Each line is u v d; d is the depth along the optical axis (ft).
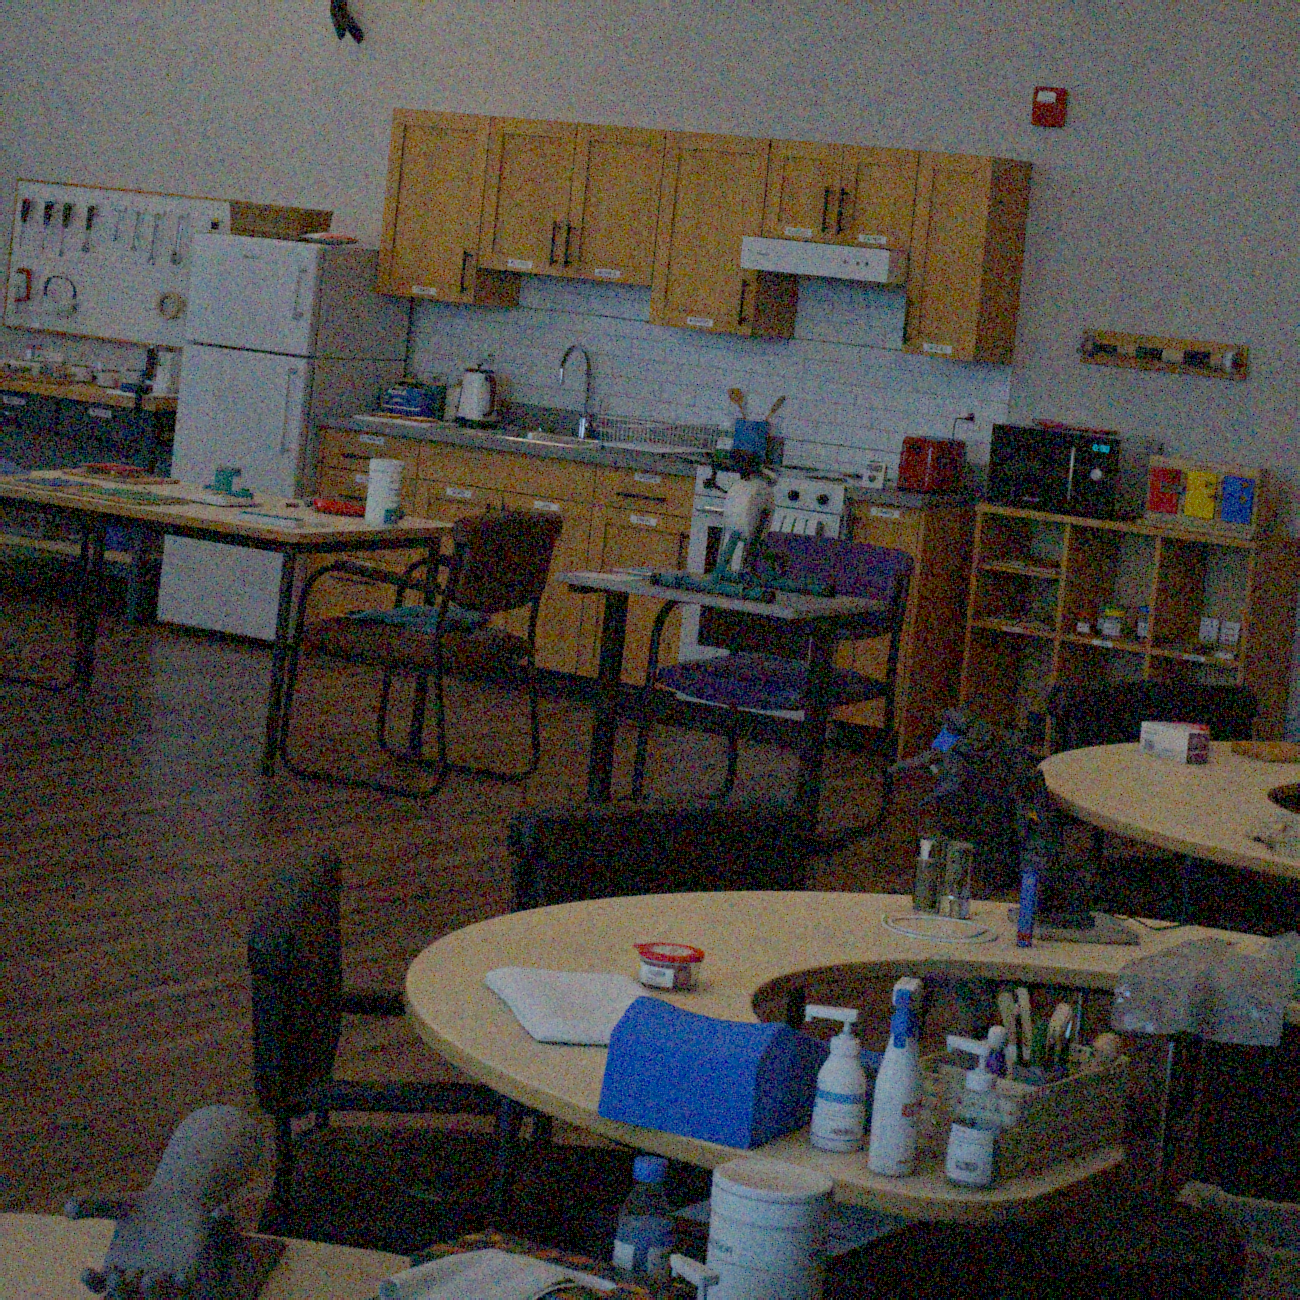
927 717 40.529
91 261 48.830
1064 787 22.912
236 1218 20.024
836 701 34.487
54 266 49.248
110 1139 21.398
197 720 38.101
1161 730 24.744
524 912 17.182
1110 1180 13.472
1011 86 41.935
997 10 42.083
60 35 49.448
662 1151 13.324
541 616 42.644
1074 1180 13.203
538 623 42.661
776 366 43.305
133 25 48.791
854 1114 13.268
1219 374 40.330
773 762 39.068
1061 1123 13.418
